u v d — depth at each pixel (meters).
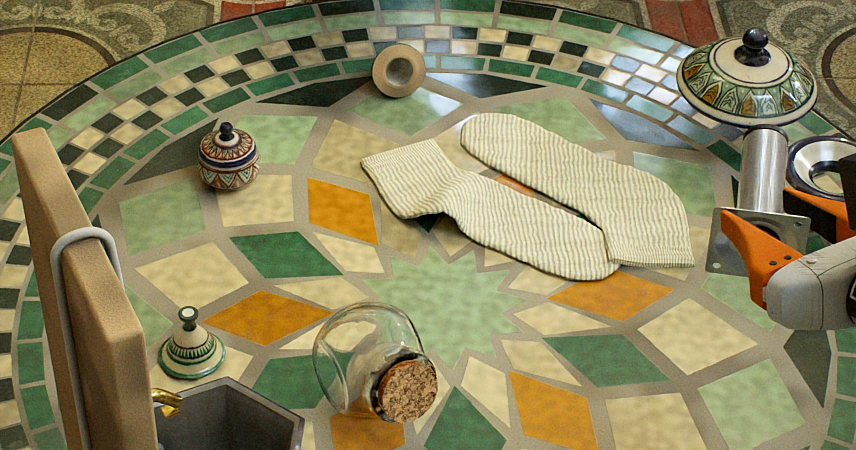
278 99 1.470
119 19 2.522
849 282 0.932
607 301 1.292
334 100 1.471
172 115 1.450
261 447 1.067
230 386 1.053
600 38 1.549
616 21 1.569
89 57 2.450
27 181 0.890
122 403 0.823
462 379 1.229
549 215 1.357
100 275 0.825
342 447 1.178
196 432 1.066
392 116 1.456
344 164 1.407
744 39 1.377
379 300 1.287
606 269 1.311
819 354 1.255
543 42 1.542
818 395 1.225
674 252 1.327
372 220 1.355
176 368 1.220
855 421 1.207
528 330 1.267
